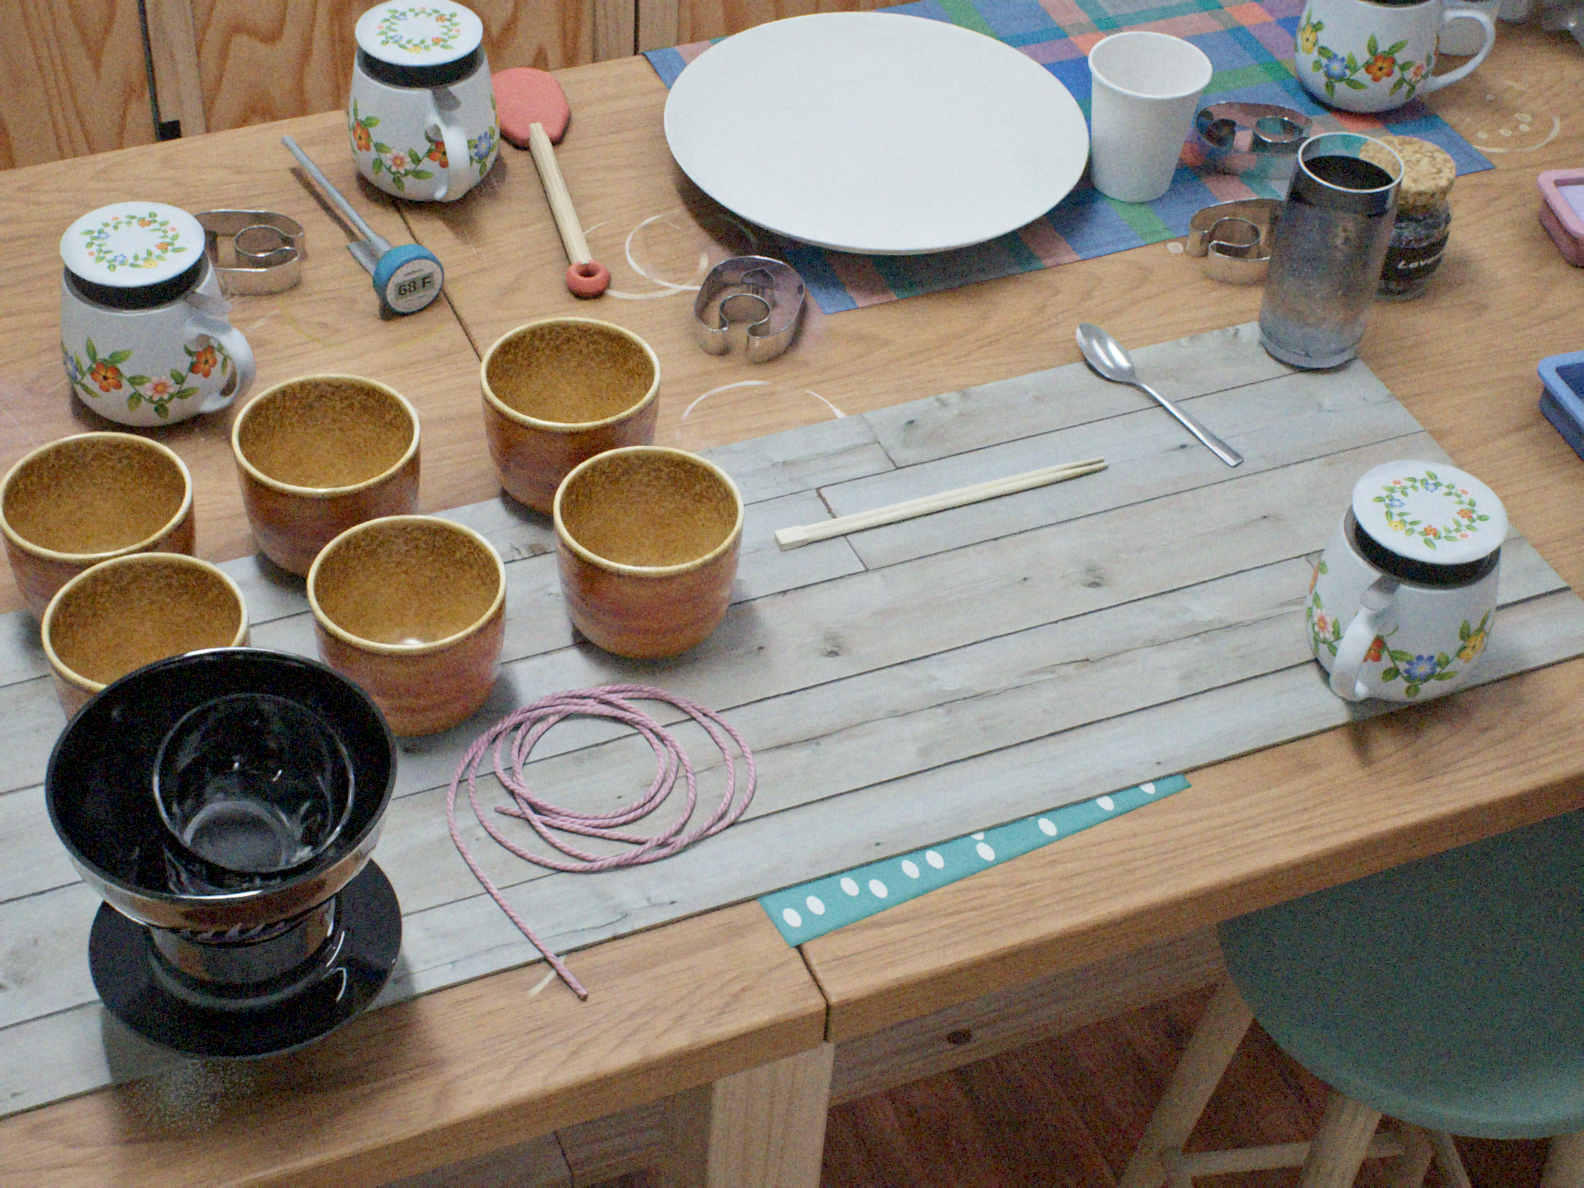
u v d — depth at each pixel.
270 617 1.404
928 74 1.797
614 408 1.503
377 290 1.588
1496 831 1.376
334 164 1.720
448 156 1.613
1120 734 1.369
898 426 1.545
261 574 1.428
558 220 1.668
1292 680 1.404
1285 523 1.497
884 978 1.248
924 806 1.326
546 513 1.459
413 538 1.354
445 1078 1.195
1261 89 1.837
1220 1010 1.814
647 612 1.345
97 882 1.083
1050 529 1.484
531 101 1.763
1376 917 1.640
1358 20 1.757
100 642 1.333
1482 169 1.776
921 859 1.304
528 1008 1.226
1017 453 1.532
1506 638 1.436
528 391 1.494
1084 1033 2.341
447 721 1.326
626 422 1.416
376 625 1.380
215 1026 1.160
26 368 1.552
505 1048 1.209
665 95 1.799
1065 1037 2.336
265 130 1.746
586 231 1.679
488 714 1.359
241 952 1.142
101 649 1.335
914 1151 2.241
